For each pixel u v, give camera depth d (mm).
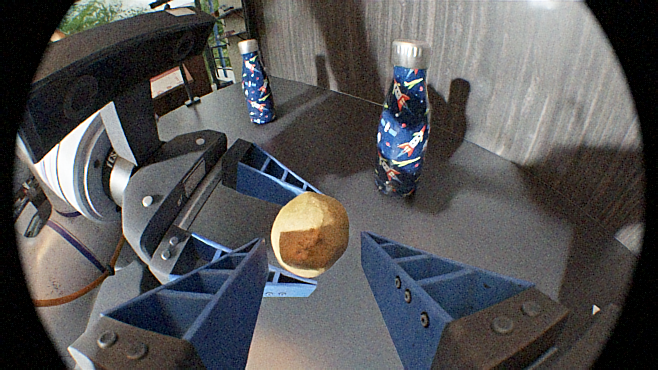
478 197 286
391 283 58
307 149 402
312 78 679
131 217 78
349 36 478
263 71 421
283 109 554
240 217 293
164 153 109
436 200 290
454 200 287
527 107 266
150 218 83
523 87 254
